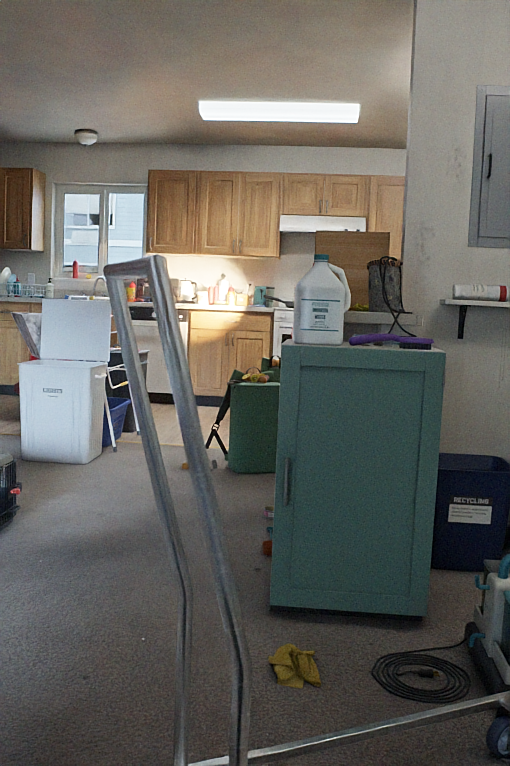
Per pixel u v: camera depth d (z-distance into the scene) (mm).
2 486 2918
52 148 6901
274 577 2078
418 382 1989
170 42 4106
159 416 5783
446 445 2847
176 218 6518
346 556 2058
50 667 1770
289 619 2114
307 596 2074
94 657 1833
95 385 4054
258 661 1852
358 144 6494
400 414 2002
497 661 1704
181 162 6794
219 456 4359
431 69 2709
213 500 854
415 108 2730
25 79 4898
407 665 1858
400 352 1978
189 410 828
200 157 6772
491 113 2695
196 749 1465
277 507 2056
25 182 6620
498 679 1653
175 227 6527
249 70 4556
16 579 2319
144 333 6376
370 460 2023
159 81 4858
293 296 6817
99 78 4832
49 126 6253
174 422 5525
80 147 6874
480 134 2712
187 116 5762
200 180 6481
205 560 2578
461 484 2515
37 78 4869
